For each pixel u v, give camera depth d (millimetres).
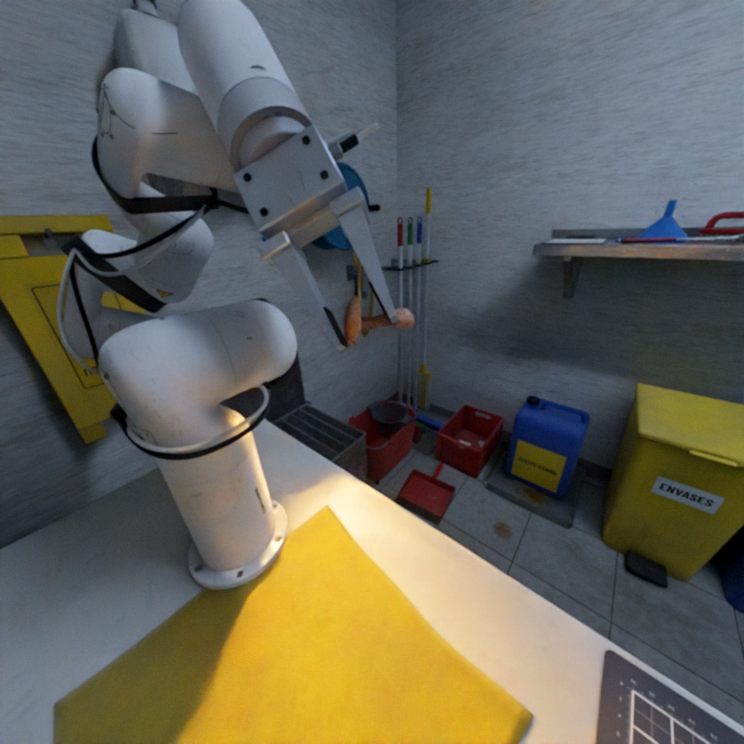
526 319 1553
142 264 328
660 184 1092
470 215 1547
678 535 1078
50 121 726
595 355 1414
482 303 1672
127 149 252
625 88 1063
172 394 253
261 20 1014
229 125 218
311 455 556
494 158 1390
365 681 278
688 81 973
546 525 1375
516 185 1373
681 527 1061
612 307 1308
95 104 774
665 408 1121
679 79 983
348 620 321
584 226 1271
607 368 1402
